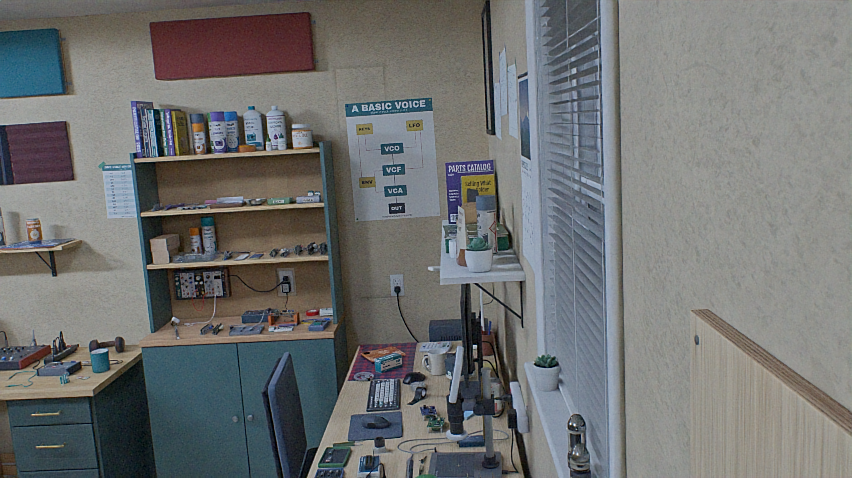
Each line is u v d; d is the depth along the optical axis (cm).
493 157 337.7
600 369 117.3
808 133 41.8
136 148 352.3
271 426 270.8
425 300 384.9
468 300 274.2
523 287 222.5
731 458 52.2
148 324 391.4
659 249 73.3
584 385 127.6
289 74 368.8
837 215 39.2
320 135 373.1
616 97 86.6
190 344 349.5
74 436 328.1
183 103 372.6
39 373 343.7
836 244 39.4
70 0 327.2
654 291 76.0
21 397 323.6
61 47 369.0
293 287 385.4
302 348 348.7
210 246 374.2
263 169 374.6
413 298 384.9
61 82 368.0
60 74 367.4
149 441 382.2
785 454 43.4
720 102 55.0
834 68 38.7
